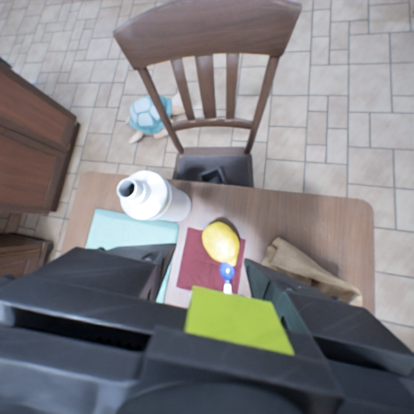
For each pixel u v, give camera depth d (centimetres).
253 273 11.3
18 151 101.8
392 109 105.9
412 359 5.5
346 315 6.6
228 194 38.4
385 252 93.2
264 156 113.9
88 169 135.6
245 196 37.7
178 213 31.3
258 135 117.1
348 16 121.7
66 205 133.0
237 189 38.3
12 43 180.3
